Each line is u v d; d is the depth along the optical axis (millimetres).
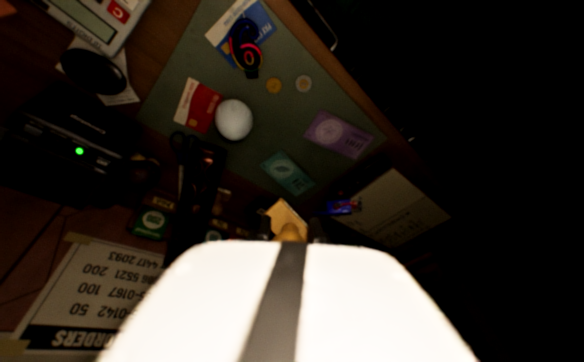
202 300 76
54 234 452
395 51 1129
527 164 1774
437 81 1256
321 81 407
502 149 1643
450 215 729
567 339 1442
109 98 390
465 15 1071
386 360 61
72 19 303
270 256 102
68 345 387
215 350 60
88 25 308
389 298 84
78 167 362
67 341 389
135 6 305
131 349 61
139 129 414
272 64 381
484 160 1695
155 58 360
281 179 544
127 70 368
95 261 465
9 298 378
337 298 81
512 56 1221
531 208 1845
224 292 80
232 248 107
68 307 409
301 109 438
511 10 1084
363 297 82
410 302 84
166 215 534
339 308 77
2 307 370
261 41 357
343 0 976
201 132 445
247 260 98
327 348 63
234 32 339
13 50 341
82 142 337
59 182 376
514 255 1343
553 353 1427
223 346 61
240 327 66
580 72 1330
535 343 1079
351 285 88
